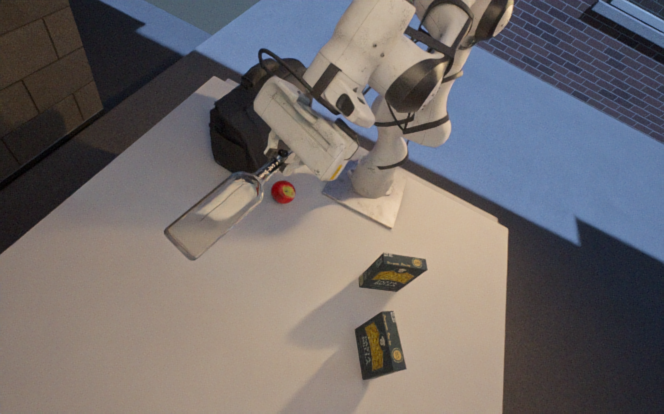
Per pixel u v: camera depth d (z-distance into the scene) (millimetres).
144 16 2763
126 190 996
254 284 958
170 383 774
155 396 753
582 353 2066
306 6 3377
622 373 2075
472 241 1307
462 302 1138
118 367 761
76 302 805
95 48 2411
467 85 3492
